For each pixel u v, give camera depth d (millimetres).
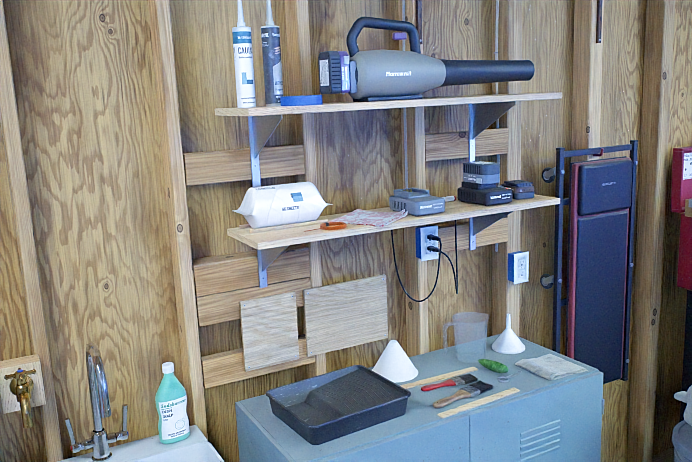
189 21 1953
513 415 2038
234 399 2203
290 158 2070
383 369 2210
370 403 1955
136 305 2006
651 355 3040
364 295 2255
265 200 1896
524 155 2627
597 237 2671
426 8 2320
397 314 2458
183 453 1921
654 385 3083
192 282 1983
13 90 1691
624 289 2796
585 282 2678
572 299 2673
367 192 2320
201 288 1999
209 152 1949
